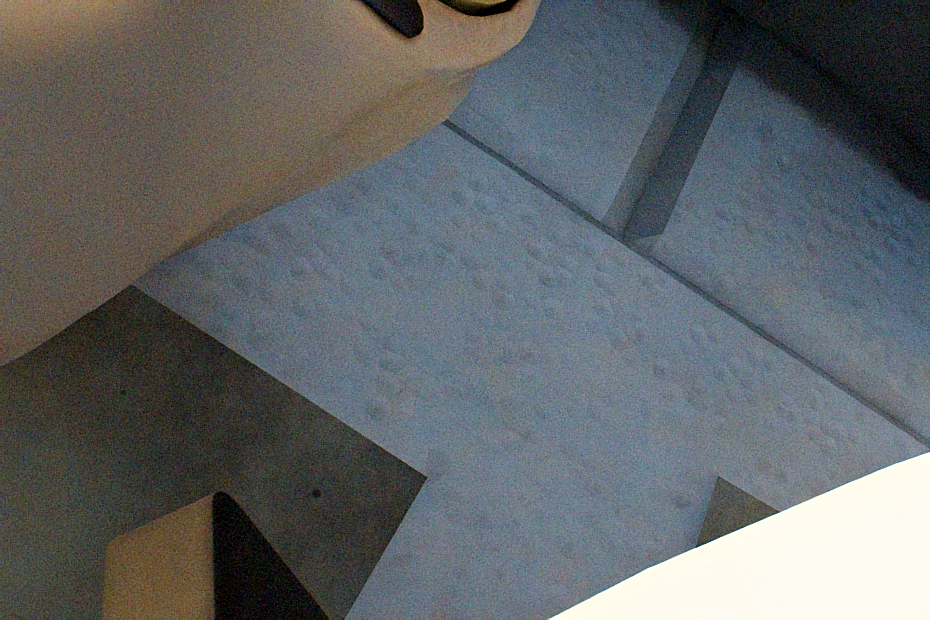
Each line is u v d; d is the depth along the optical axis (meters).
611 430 0.297
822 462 0.323
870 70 0.346
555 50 0.333
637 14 0.353
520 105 0.321
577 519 0.284
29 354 0.238
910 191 0.378
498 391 0.286
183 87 0.108
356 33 0.109
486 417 0.282
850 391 0.339
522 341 0.294
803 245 0.348
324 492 0.255
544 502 0.281
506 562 0.272
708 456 0.307
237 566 0.056
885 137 0.382
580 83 0.333
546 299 0.302
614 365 0.304
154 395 0.246
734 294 0.331
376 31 0.110
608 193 0.324
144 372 0.247
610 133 0.332
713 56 0.366
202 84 0.108
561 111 0.327
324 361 0.269
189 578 0.054
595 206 0.322
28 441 0.232
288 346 0.266
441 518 0.268
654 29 0.354
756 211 0.345
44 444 0.233
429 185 0.298
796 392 0.328
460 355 0.285
